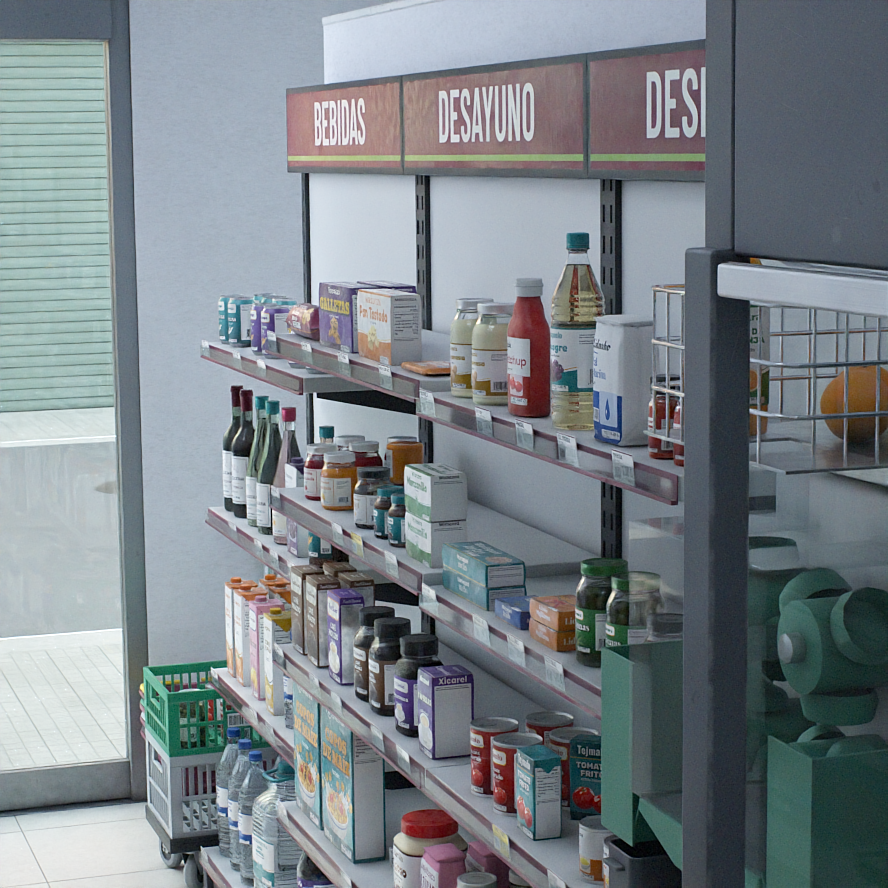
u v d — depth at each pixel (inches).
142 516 240.43
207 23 235.52
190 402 240.21
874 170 49.20
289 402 243.97
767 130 54.00
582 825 115.15
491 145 151.46
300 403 244.41
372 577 174.10
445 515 136.69
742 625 57.68
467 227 162.40
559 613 116.79
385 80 173.64
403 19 181.65
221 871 202.38
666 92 123.91
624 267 135.35
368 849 158.51
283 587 201.73
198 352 239.80
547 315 148.09
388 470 151.53
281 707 189.74
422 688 139.78
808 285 51.00
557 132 139.82
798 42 52.22
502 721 132.13
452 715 138.76
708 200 57.37
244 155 238.72
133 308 237.18
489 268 158.39
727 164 56.19
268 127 239.22
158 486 240.20
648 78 126.12
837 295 49.72
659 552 132.74
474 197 160.58
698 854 58.82
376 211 183.78
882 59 48.59
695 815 58.87
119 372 237.55
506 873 141.10
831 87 50.84
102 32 229.96
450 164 159.85
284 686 185.07
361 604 158.13
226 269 239.66
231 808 201.36
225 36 236.36
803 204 52.46
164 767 212.26
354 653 154.29
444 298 168.30
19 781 240.36
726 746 57.99
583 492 143.75
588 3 144.40
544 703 152.70
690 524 58.17
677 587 130.53
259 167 239.45
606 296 137.30
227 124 237.66
